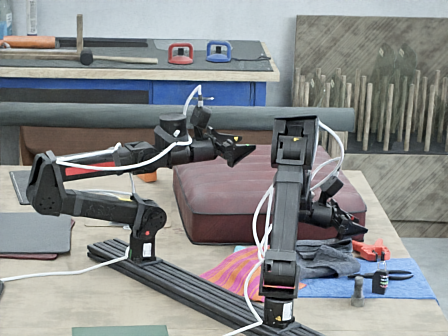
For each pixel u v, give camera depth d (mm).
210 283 2631
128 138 3866
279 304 2377
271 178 3075
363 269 2810
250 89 5130
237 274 2705
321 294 2657
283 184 2424
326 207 2773
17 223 3024
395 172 5460
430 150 5489
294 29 5738
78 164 2592
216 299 2546
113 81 5085
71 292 2641
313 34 5666
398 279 2745
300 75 5492
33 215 3087
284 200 2416
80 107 3808
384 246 2906
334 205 2834
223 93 5120
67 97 5821
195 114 2677
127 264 2729
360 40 5685
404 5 5715
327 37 5674
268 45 5762
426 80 5516
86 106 3811
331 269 2740
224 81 5101
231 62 5186
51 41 5340
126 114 3809
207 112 2656
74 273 2739
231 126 3838
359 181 3501
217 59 5166
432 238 5623
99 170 2612
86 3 5656
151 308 2567
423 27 5673
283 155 2441
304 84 5342
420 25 5669
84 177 2604
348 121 3842
